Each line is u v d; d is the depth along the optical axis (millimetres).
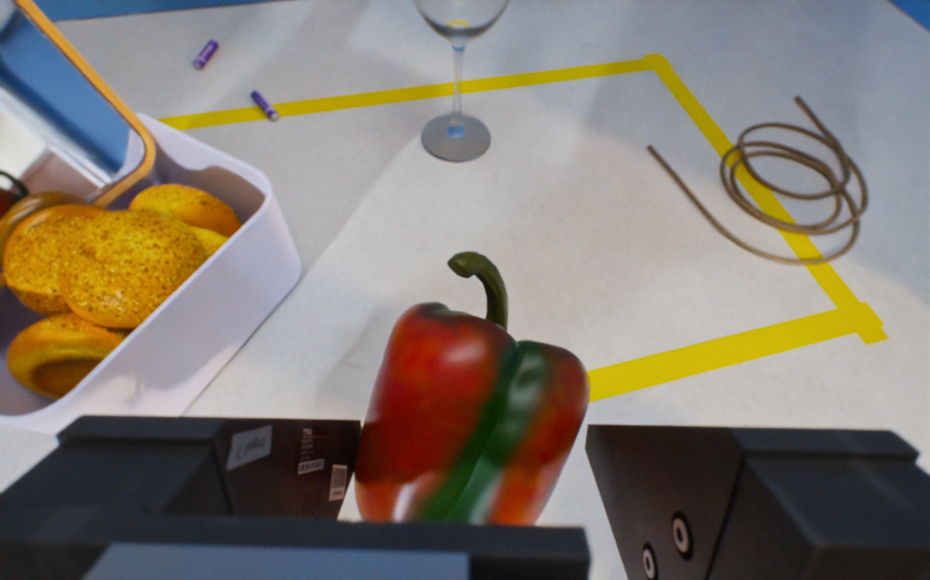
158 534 51
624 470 117
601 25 557
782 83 508
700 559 78
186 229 264
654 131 459
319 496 115
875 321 353
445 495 132
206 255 280
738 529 67
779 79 512
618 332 341
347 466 141
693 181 425
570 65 512
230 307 287
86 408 222
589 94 486
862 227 403
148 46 503
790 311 355
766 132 464
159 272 244
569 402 139
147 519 53
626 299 356
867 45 554
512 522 132
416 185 410
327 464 122
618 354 332
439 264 367
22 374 251
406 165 423
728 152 440
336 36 525
